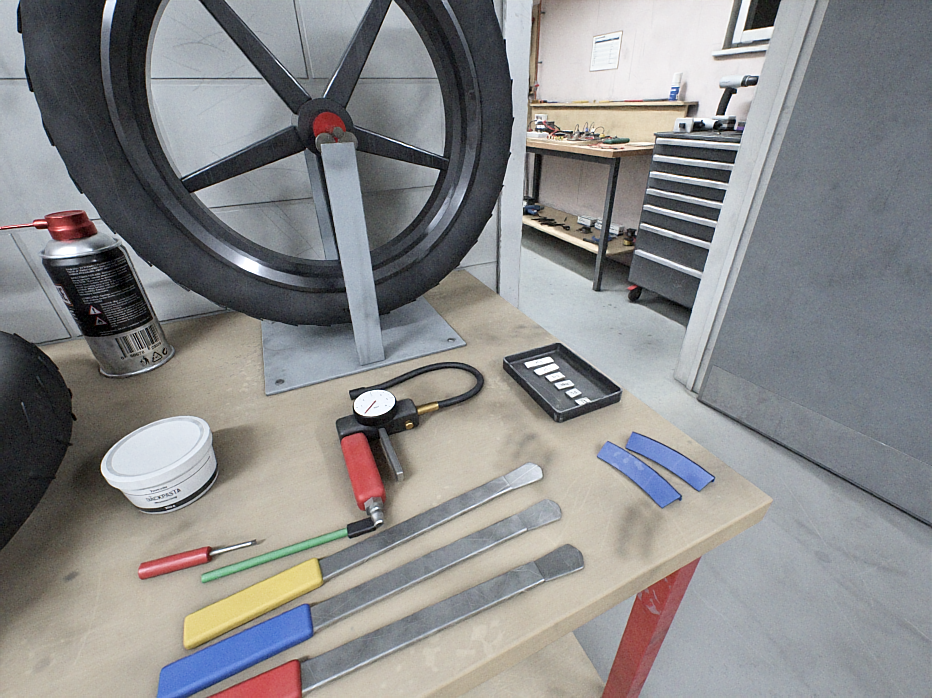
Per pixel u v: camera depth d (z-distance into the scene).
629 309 2.623
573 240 3.055
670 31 2.545
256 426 0.540
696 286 2.241
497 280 1.096
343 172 0.512
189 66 0.657
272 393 0.596
